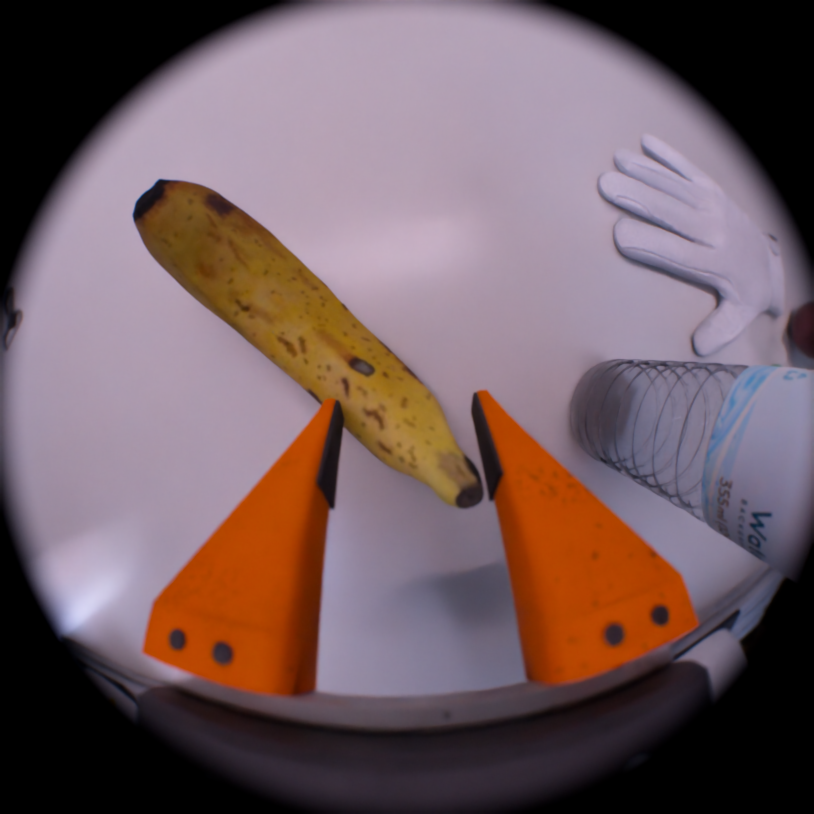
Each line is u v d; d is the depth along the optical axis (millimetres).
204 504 150
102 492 149
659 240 118
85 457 144
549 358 141
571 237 131
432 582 159
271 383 140
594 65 106
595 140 119
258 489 64
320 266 132
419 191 126
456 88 114
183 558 156
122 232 121
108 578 163
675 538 163
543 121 118
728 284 121
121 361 135
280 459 72
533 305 136
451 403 143
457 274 134
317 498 67
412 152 122
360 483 149
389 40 105
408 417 94
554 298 136
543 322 138
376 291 134
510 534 62
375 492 149
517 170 124
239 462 146
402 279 134
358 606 162
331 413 87
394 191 126
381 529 153
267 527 56
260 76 106
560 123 118
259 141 117
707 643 142
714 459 53
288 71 107
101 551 158
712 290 135
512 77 112
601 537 50
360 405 98
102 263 123
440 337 138
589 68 107
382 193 126
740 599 167
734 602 171
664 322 138
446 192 127
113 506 150
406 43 106
